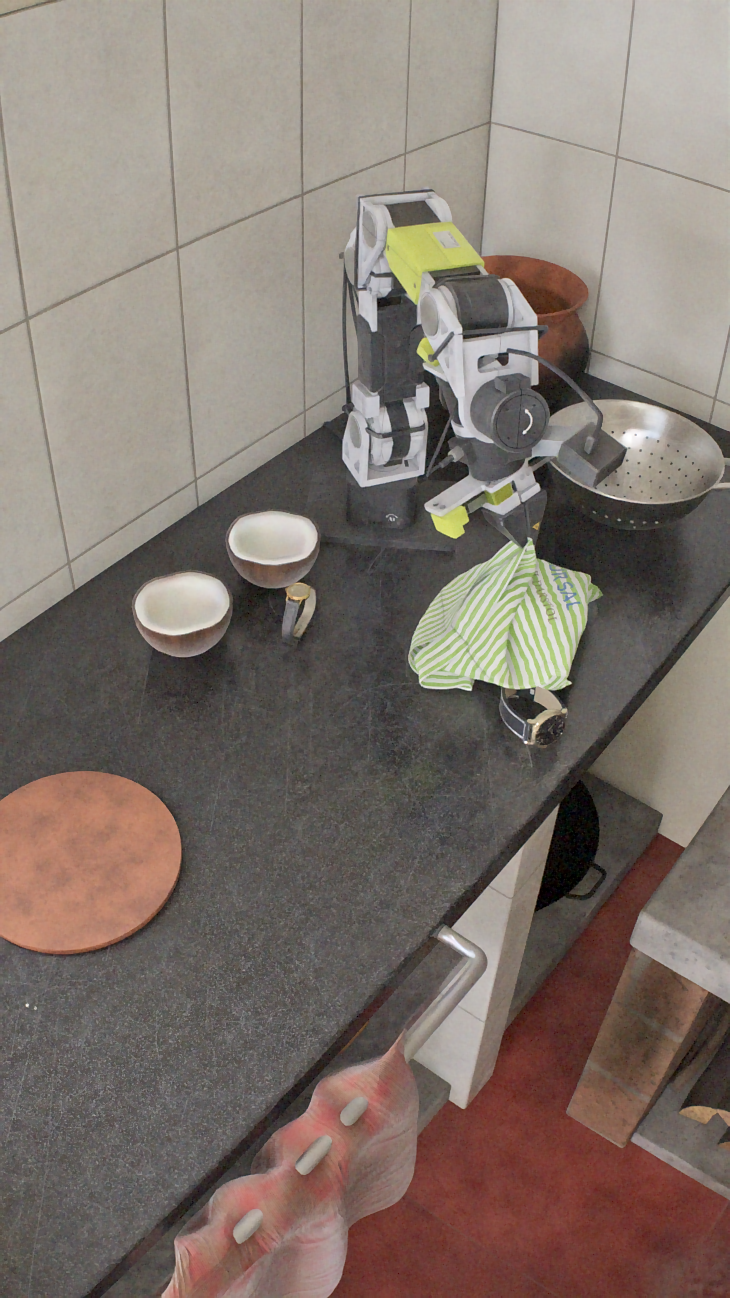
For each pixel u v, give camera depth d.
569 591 1.133
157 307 1.157
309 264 1.325
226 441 1.358
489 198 1.558
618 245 1.471
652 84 1.297
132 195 1.052
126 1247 0.737
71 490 1.182
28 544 1.165
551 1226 1.543
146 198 1.068
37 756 1.079
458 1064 1.605
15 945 0.923
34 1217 0.748
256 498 1.386
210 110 1.074
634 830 2.020
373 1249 1.519
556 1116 1.679
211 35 1.021
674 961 1.243
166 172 1.072
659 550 1.324
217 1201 0.786
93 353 1.115
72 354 1.092
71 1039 0.861
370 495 1.301
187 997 0.894
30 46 0.865
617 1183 1.592
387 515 1.319
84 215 1.016
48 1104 0.818
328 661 1.180
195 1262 0.733
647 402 1.572
